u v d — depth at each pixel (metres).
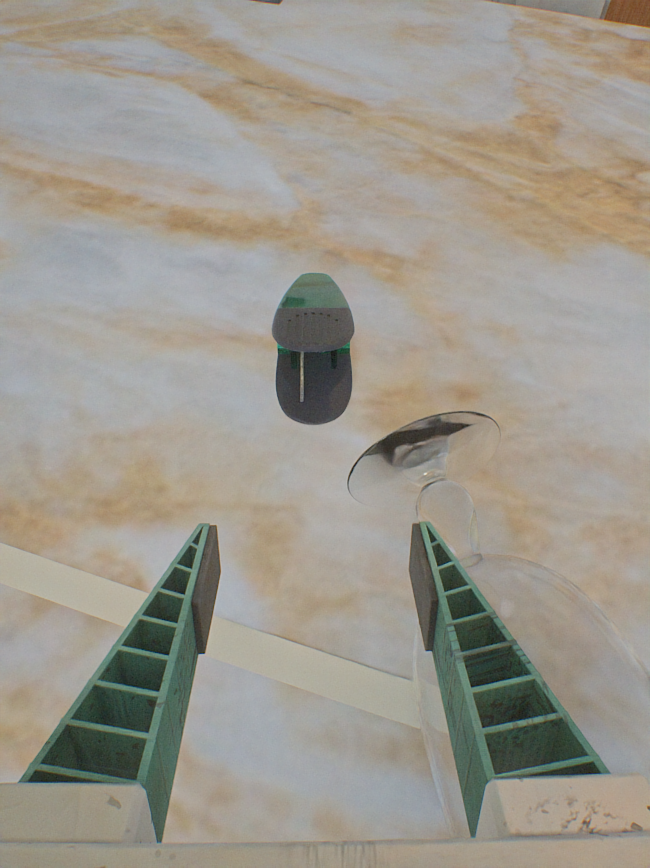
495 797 0.103
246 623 0.280
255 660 0.271
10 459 0.324
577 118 0.485
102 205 0.430
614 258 0.403
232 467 0.322
